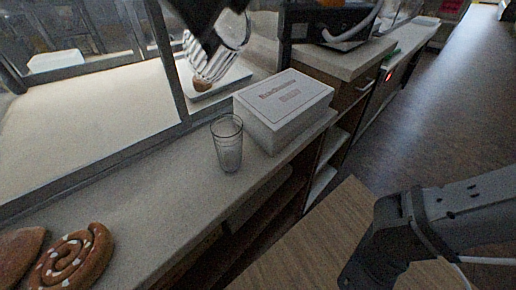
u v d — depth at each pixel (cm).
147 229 31.8
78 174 36.2
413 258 24.5
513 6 637.9
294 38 18.6
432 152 164.6
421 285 31.7
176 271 52.8
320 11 17.5
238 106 49.8
